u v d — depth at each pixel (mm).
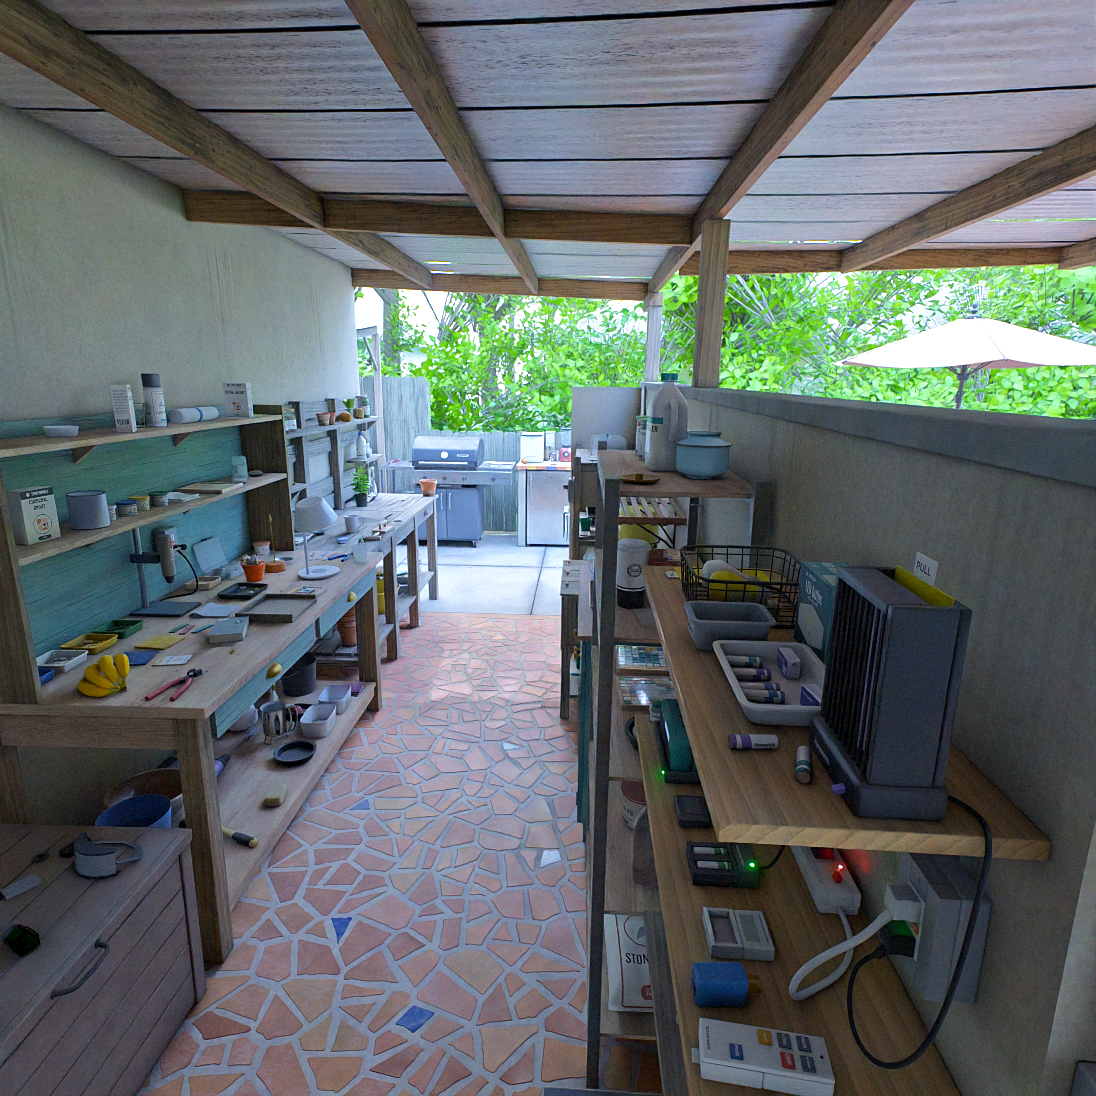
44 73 1550
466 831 2866
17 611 1943
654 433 1772
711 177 2432
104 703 2015
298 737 3234
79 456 2431
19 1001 1473
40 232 2306
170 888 1931
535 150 2235
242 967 2222
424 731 3655
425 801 3061
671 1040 1324
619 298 5191
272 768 2983
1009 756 660
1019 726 646
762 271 3729
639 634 1600
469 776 3252
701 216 2788
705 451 1633
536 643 4859
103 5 1495
